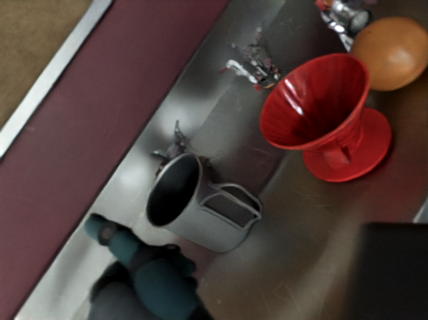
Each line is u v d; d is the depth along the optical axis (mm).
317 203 334
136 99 555
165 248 213
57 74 460
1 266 521
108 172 568
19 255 531
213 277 387
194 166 398
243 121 515
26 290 555
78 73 495
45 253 553
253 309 324
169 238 496
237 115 538
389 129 307
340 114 329
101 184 568
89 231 196
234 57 606
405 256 51
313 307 281
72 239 547
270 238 355
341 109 324
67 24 455
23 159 491
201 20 573
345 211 306
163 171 398
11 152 479
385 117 328
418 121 300
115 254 180
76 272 569
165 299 143
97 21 468
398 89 334
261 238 364
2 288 533
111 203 564
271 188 393
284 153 408
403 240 52
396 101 328
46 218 536
